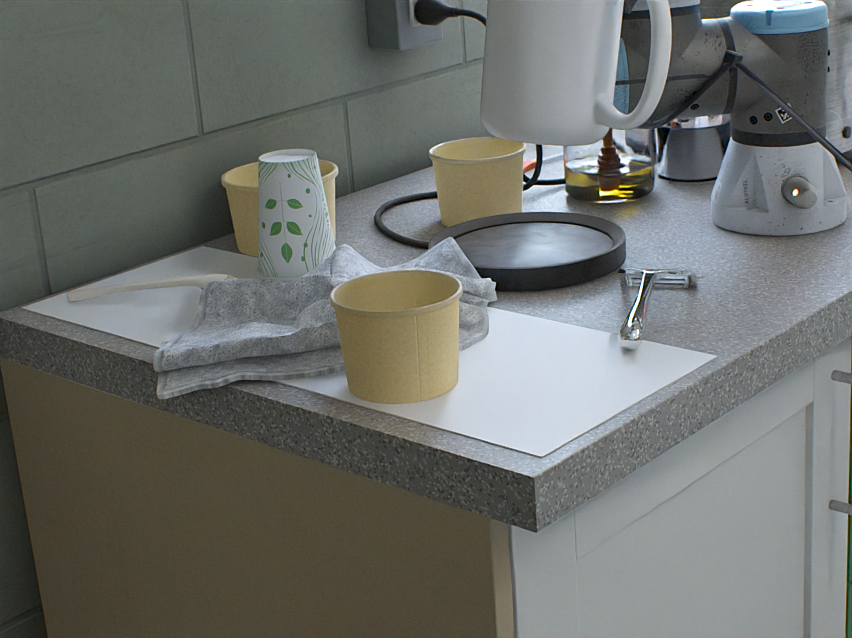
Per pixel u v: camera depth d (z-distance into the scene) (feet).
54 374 4.422
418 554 3.577
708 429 4.030
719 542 4.233
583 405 3.589
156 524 4.293
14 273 4.608
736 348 3.874
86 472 4.463
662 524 3.987
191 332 4.222
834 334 4.190
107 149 4.785
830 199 4.820
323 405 3.713
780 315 4.078
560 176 5.633
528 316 4.202
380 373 3.651
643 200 5.244
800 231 4.736
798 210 4.715
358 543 3.714
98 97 4.727
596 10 3.092
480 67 6.048
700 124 5.309
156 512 4.275
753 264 4.502
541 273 4.386
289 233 4.606
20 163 4.559
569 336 4.031
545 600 3.596
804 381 4.393
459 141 5.227
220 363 3.973
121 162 4.833
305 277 4.198
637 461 3.546
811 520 4.587
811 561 4.632
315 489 3.765
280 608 4.012
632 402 3.585
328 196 4.936
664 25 3.031
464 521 3.438
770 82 4.643
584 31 3.092
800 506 4.568
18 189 4.569
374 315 3.582
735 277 4.401
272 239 4.628
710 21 4.686
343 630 3.857
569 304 4.283
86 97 4.694
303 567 3.892
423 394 3.676
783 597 4.586
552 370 3.812
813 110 4.697
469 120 6.053
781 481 4.448
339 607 3.840
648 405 3.571
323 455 3.705
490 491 3.353
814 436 4.499
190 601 4.292
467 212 5.028
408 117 5.787
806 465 4.541
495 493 3.344
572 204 5.261
